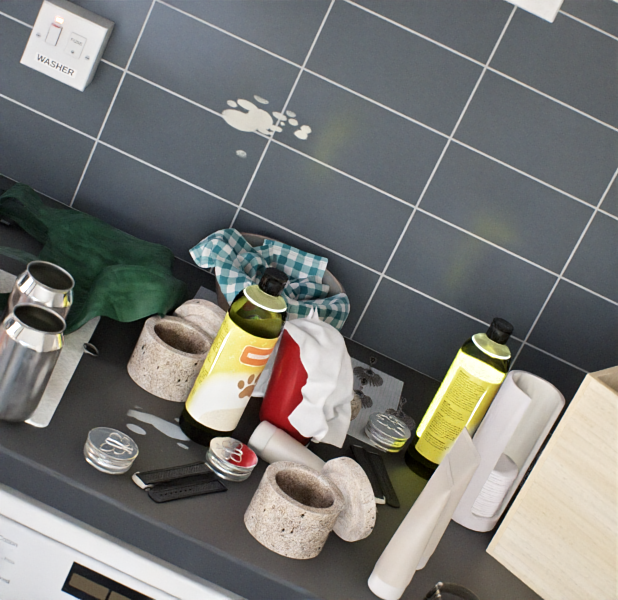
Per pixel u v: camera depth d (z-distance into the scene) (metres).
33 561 1.723
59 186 2.201
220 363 1.771
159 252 2.096
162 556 1.660
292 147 2.131
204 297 2.143
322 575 1.687
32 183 2.205
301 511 1.666
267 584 1.653
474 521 1.895
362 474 1.721
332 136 2.117
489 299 2.166
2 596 1.746
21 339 1.633
